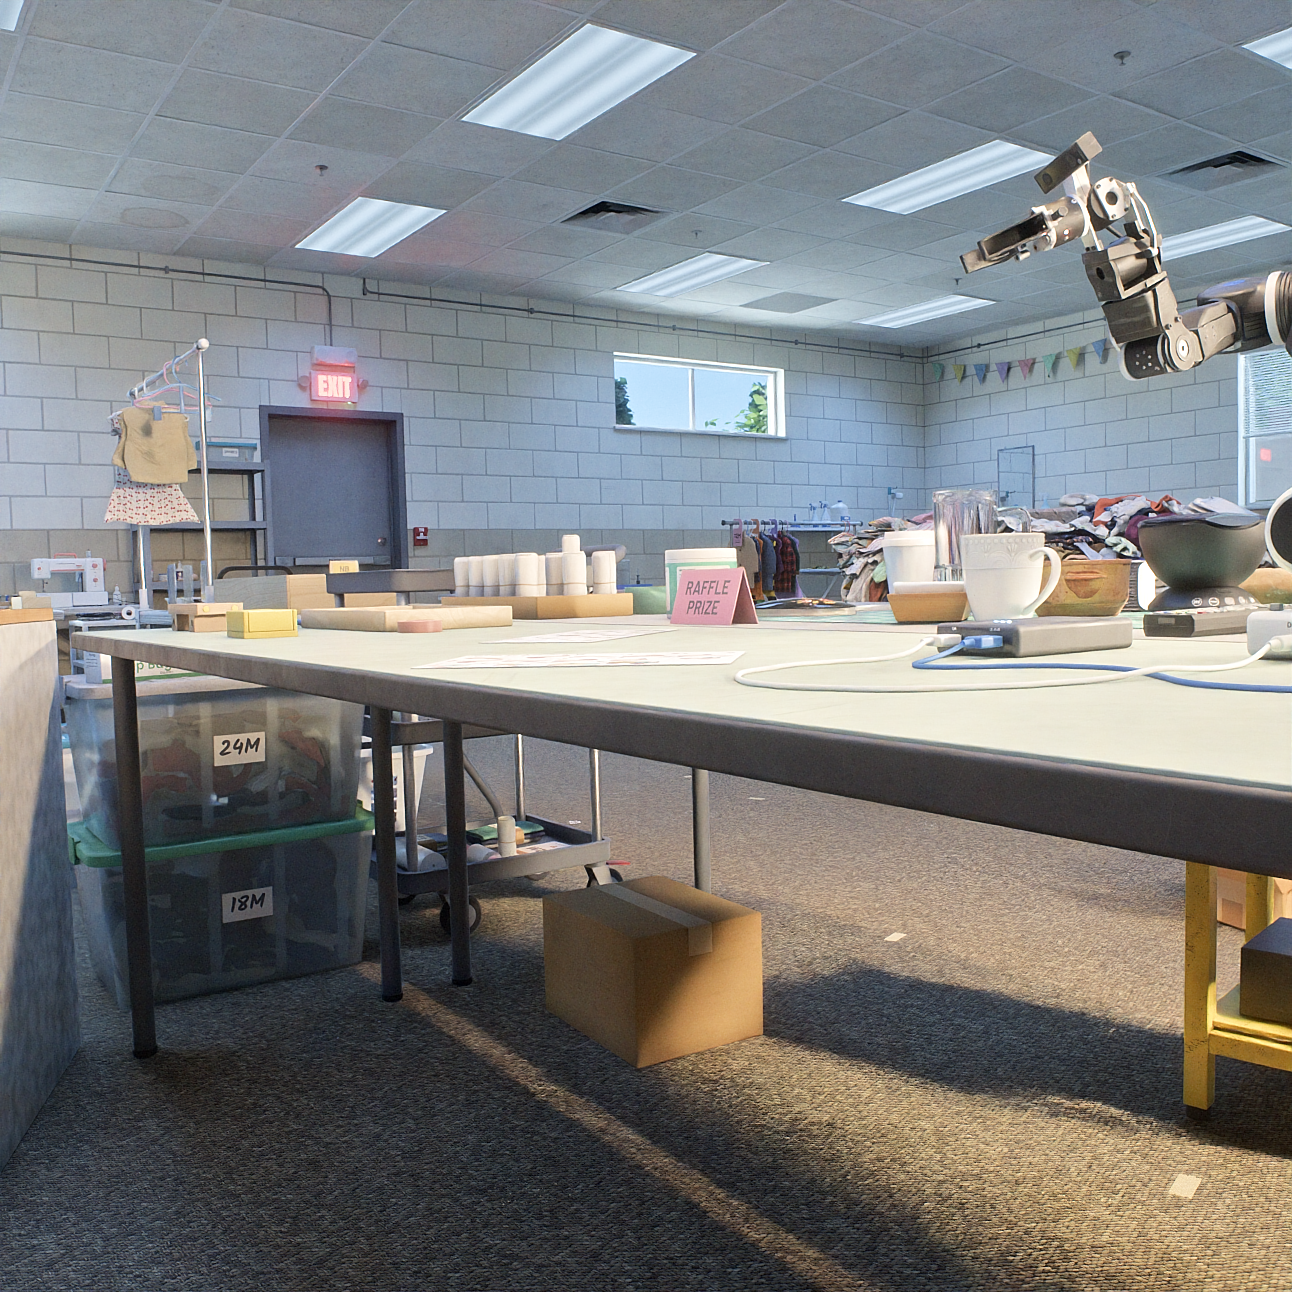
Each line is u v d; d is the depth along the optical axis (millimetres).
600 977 2058
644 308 9667
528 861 2771
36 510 7328
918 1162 1623
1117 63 5142
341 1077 1959
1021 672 729
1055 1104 1786
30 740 1888
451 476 8898
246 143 5823
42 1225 1505
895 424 11490
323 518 8517
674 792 4533
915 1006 2216
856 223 7467
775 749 516
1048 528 3786
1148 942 2549
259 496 8102
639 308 9679
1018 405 10771
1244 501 9175
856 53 5005
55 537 7394
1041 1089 1840
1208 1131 1680
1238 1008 1746
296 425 8383
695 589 1661
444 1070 1979
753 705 582
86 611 6806
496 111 5519
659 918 2065
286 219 7060
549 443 9357
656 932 1983
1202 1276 1331
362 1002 2316
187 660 1365
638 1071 1957
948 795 437
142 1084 1944
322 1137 1743
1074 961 2442
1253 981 1704
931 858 3369
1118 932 2627
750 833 3768
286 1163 1665
